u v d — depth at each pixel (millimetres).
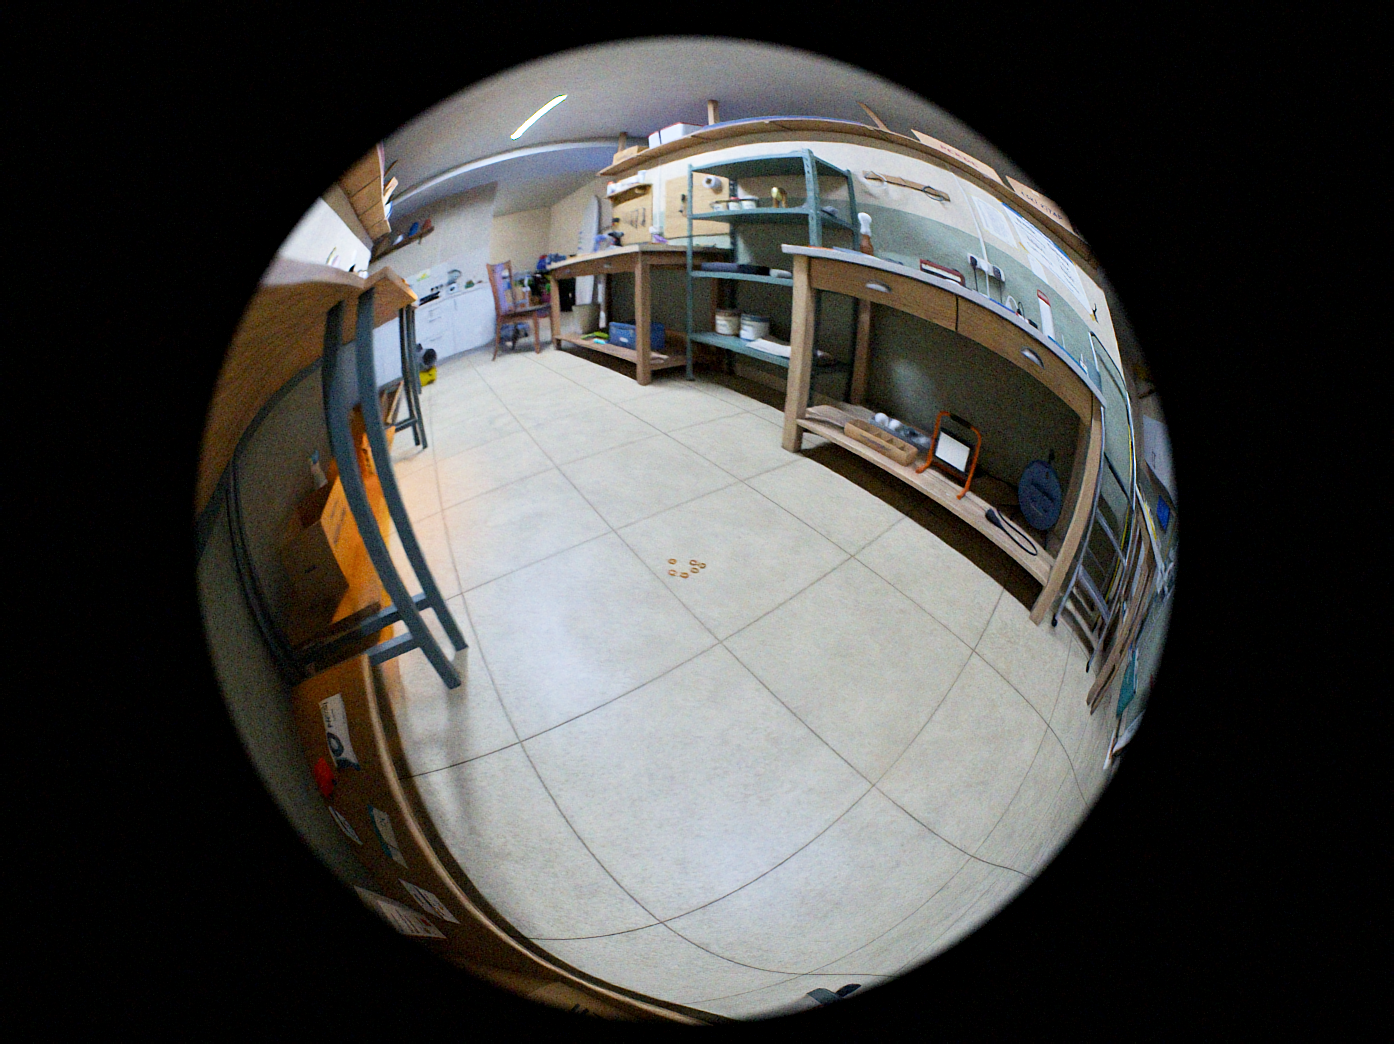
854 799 544
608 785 597
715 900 390
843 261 1016
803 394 1448
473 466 1529
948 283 693
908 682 746
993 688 671
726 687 778
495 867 387
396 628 833
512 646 840
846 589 991
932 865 316
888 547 1123
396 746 555
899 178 786
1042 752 401
